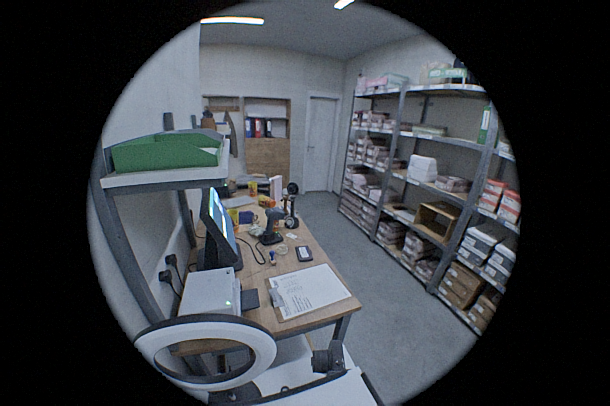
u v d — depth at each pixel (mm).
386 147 2470
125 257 343
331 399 179
